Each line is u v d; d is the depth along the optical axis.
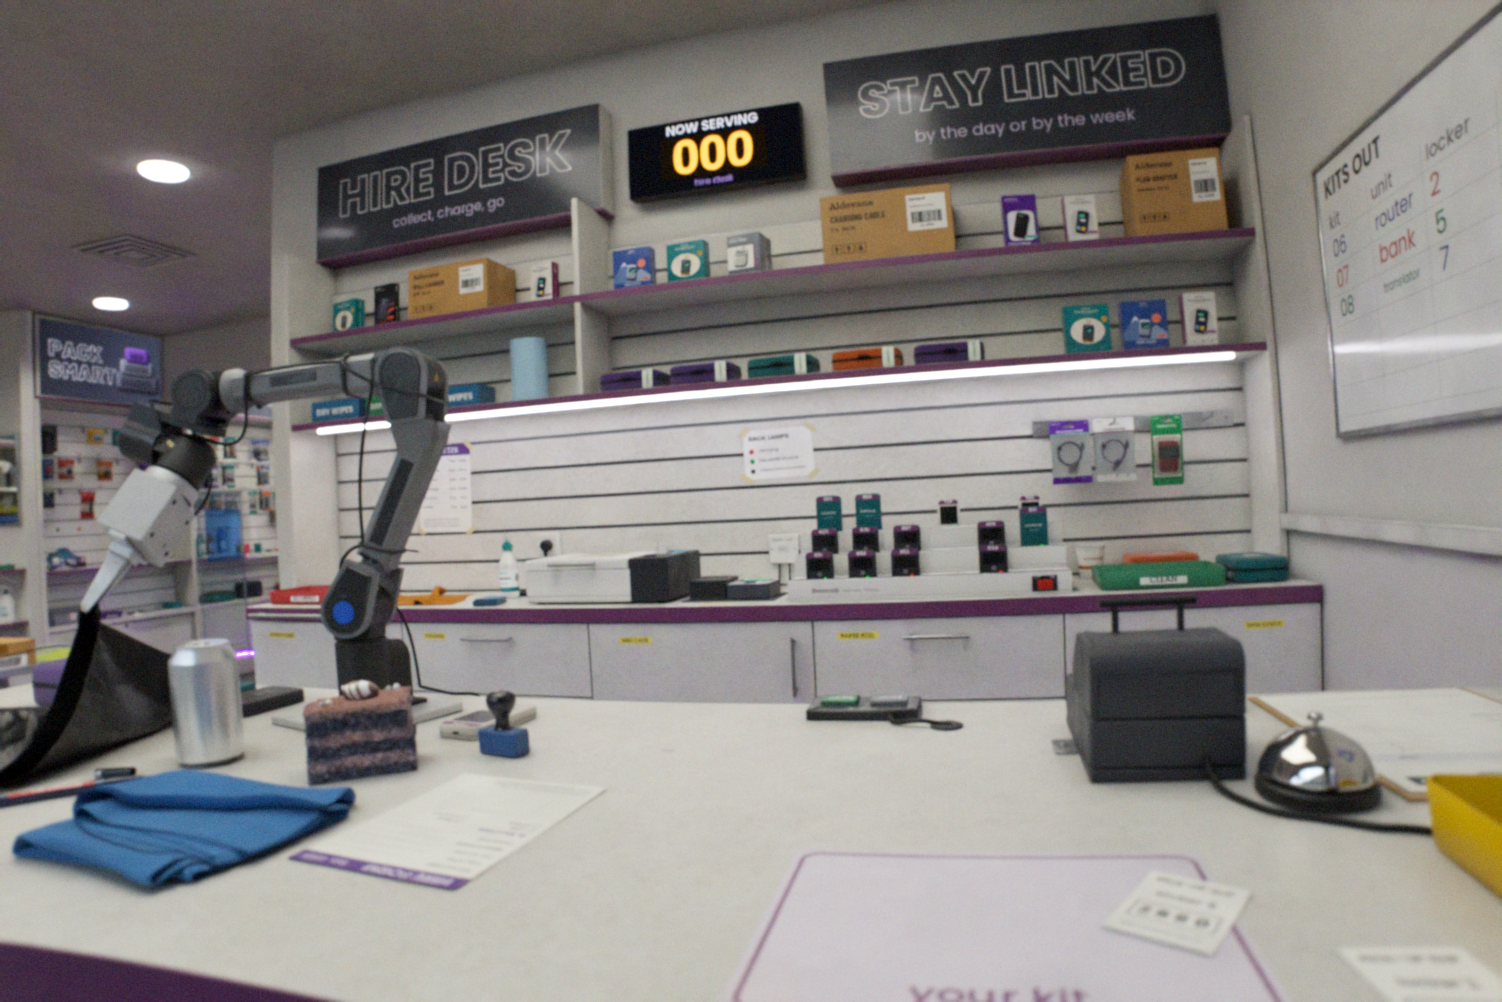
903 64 2.386
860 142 2.420
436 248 2.883
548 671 2.283
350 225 2.880
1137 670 0.632
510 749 0.804
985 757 0.735
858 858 0.540
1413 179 1.286
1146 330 2.133
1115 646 0.650
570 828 0.618
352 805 0.671
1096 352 2.126
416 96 2.911
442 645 2.369
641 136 2.621
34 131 2.859
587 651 2.252
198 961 0.418
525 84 2.813
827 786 0.689
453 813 0.652
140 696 0.896
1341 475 1.671
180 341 6.104
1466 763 0.587
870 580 2.095
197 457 0.968
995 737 0.793
